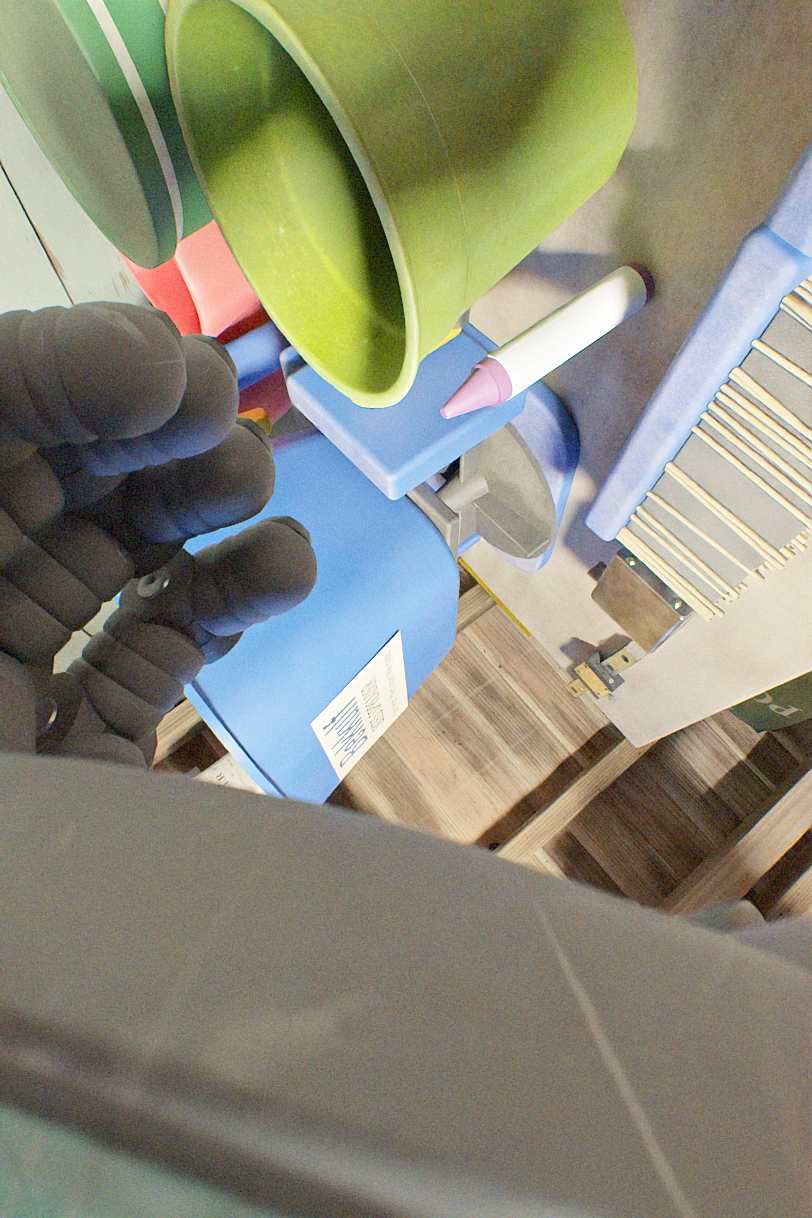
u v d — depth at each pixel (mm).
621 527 308
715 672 388
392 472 318
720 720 1458
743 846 1215
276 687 287
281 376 505
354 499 335
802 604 303
